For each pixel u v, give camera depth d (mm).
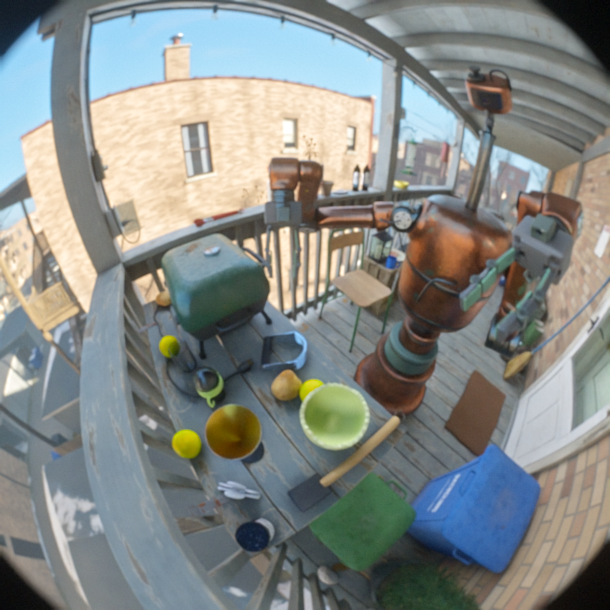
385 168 1550
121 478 205
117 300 550
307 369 655
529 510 257
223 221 1009
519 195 237
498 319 379
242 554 304
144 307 871
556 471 316
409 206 637
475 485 451
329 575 529
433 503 611
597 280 551
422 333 936
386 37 692
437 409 1282
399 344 1029
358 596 413
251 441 369
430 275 649
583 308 644
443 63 898
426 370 1033
